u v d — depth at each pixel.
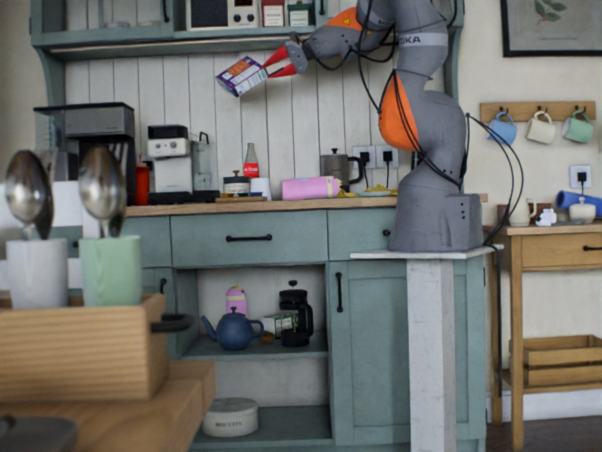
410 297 2.103
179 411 0.548
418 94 2.025
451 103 2.046
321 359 2.876
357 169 2.843
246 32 2.535
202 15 2.613
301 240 2.409
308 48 2.364
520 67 2.859
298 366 2.877
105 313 0.574
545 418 2.900
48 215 0.628
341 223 2.407
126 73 2.825
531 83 2.861
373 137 2.838
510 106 2.845
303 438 2.474
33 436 0.475
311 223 2.406
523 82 2.861
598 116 2.867
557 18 2.839
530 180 2.876
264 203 2.377
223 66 2.826
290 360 2.876
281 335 2.588
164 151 2.491
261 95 2.831
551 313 2.898
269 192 2.582
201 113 2.833
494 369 2.839
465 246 2.000
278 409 2.837
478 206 2.073
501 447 2.602
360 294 2.425
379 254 2.018
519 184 2.877
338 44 2.339
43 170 0.596
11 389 0.577
